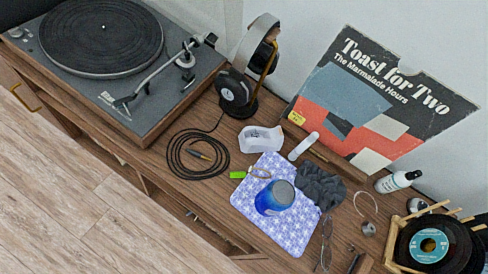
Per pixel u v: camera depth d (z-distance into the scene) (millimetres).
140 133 542
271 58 538
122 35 630
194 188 581
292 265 553
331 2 560
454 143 635
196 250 1159
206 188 588
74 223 1094
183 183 581
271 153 672
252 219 575
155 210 1199
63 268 1012
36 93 780
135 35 641
